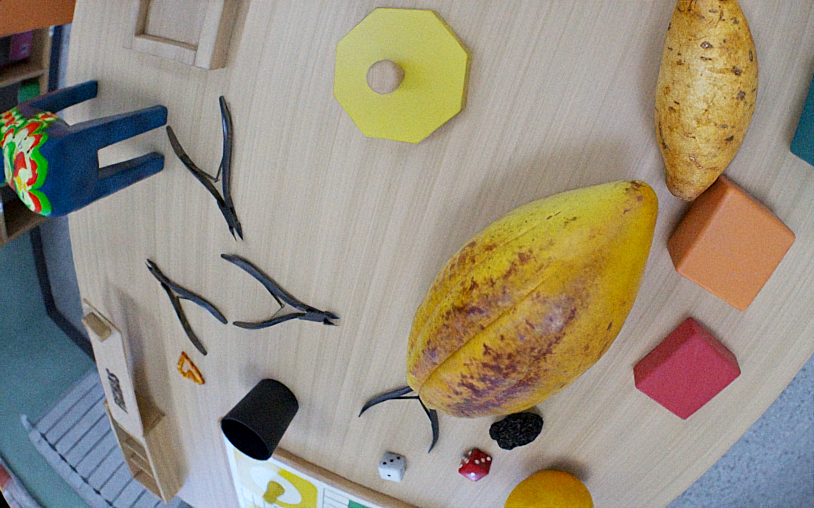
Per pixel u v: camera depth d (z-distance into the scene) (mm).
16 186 194
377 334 323
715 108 166
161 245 351
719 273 209
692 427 293
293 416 373
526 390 201
